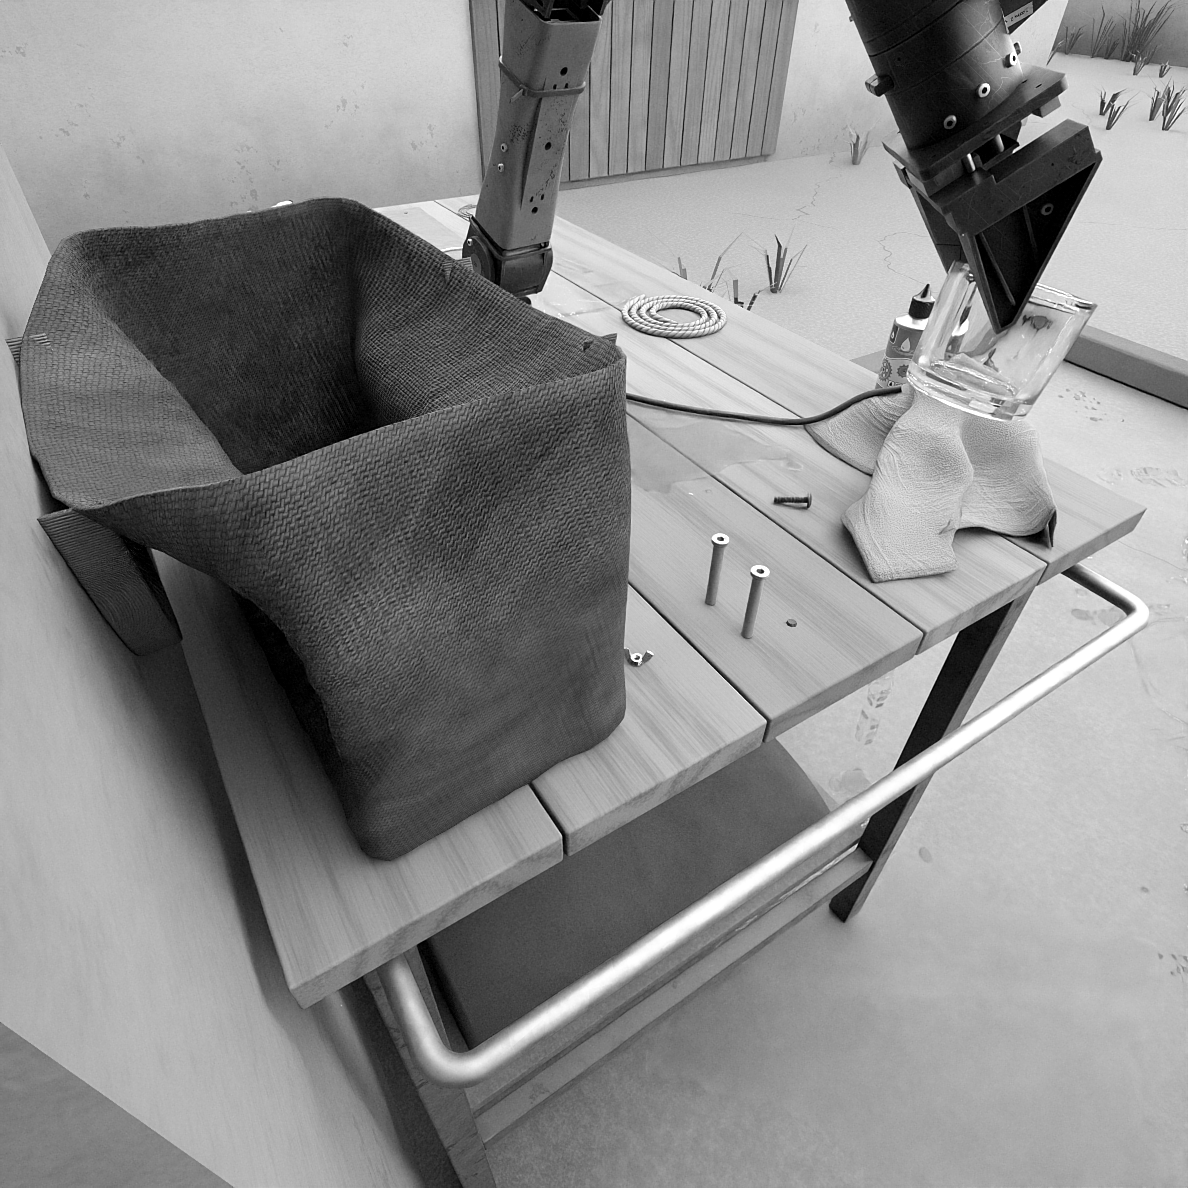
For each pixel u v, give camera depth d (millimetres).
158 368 522
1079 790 1370
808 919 1179
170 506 260
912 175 418
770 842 1002
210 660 490
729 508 632
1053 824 1316
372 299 543
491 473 308
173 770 359
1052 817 1327
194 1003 229
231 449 588
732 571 570
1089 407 2516
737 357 861
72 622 276
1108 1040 1057
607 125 4414
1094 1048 1049
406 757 338
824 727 1468
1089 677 1583
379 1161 540
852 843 1054
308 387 598
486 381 464
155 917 225
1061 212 394
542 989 834
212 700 464
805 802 1043
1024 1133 972
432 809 369
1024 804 1346
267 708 460
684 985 921
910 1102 996
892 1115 984
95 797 215
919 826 1308
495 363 471
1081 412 2487
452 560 312
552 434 312
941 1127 976
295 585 268
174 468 408
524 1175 929
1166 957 1146
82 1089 137
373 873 381
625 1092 998
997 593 559
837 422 711
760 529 611
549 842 397
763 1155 949
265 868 382
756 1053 1036
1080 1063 1035
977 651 774
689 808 1004
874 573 564
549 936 853
